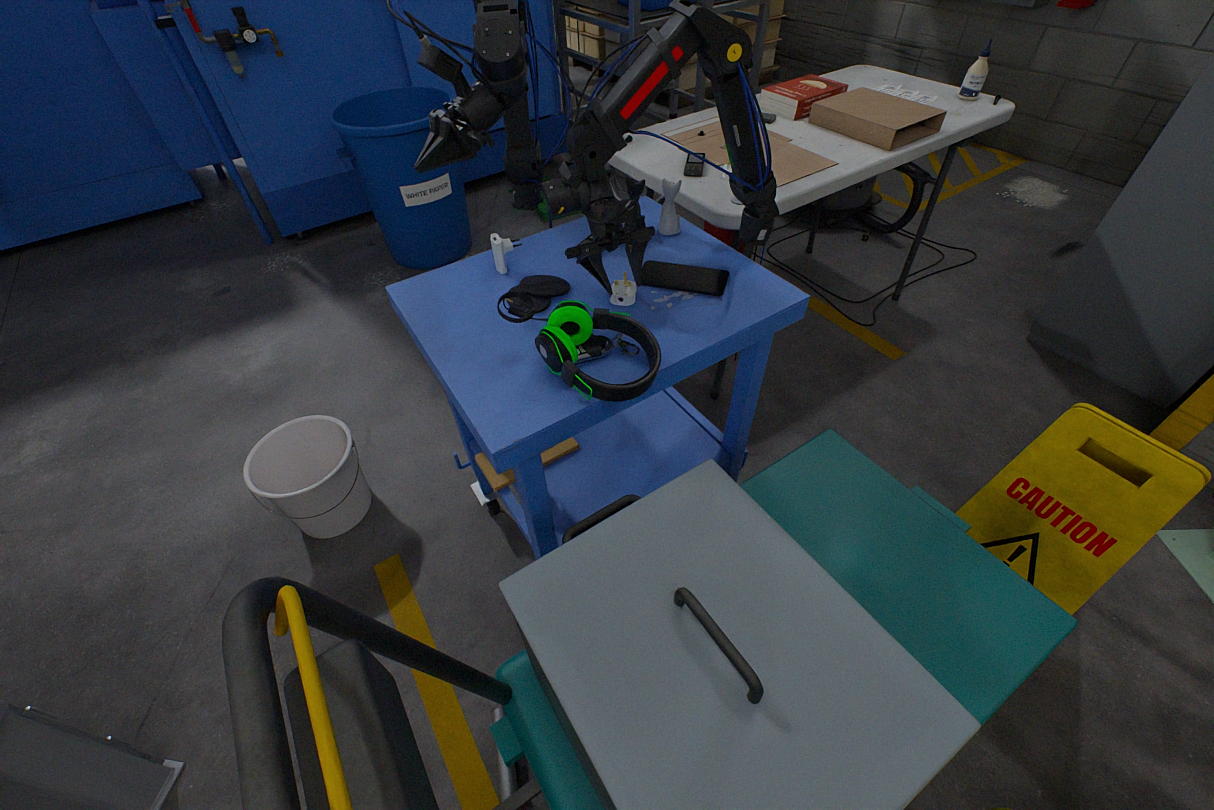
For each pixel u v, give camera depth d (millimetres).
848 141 1554
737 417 1163
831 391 1877
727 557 664
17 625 1429
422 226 2385
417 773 395
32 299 2542
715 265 1033
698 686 565
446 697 1255
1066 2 2558
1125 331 1749
